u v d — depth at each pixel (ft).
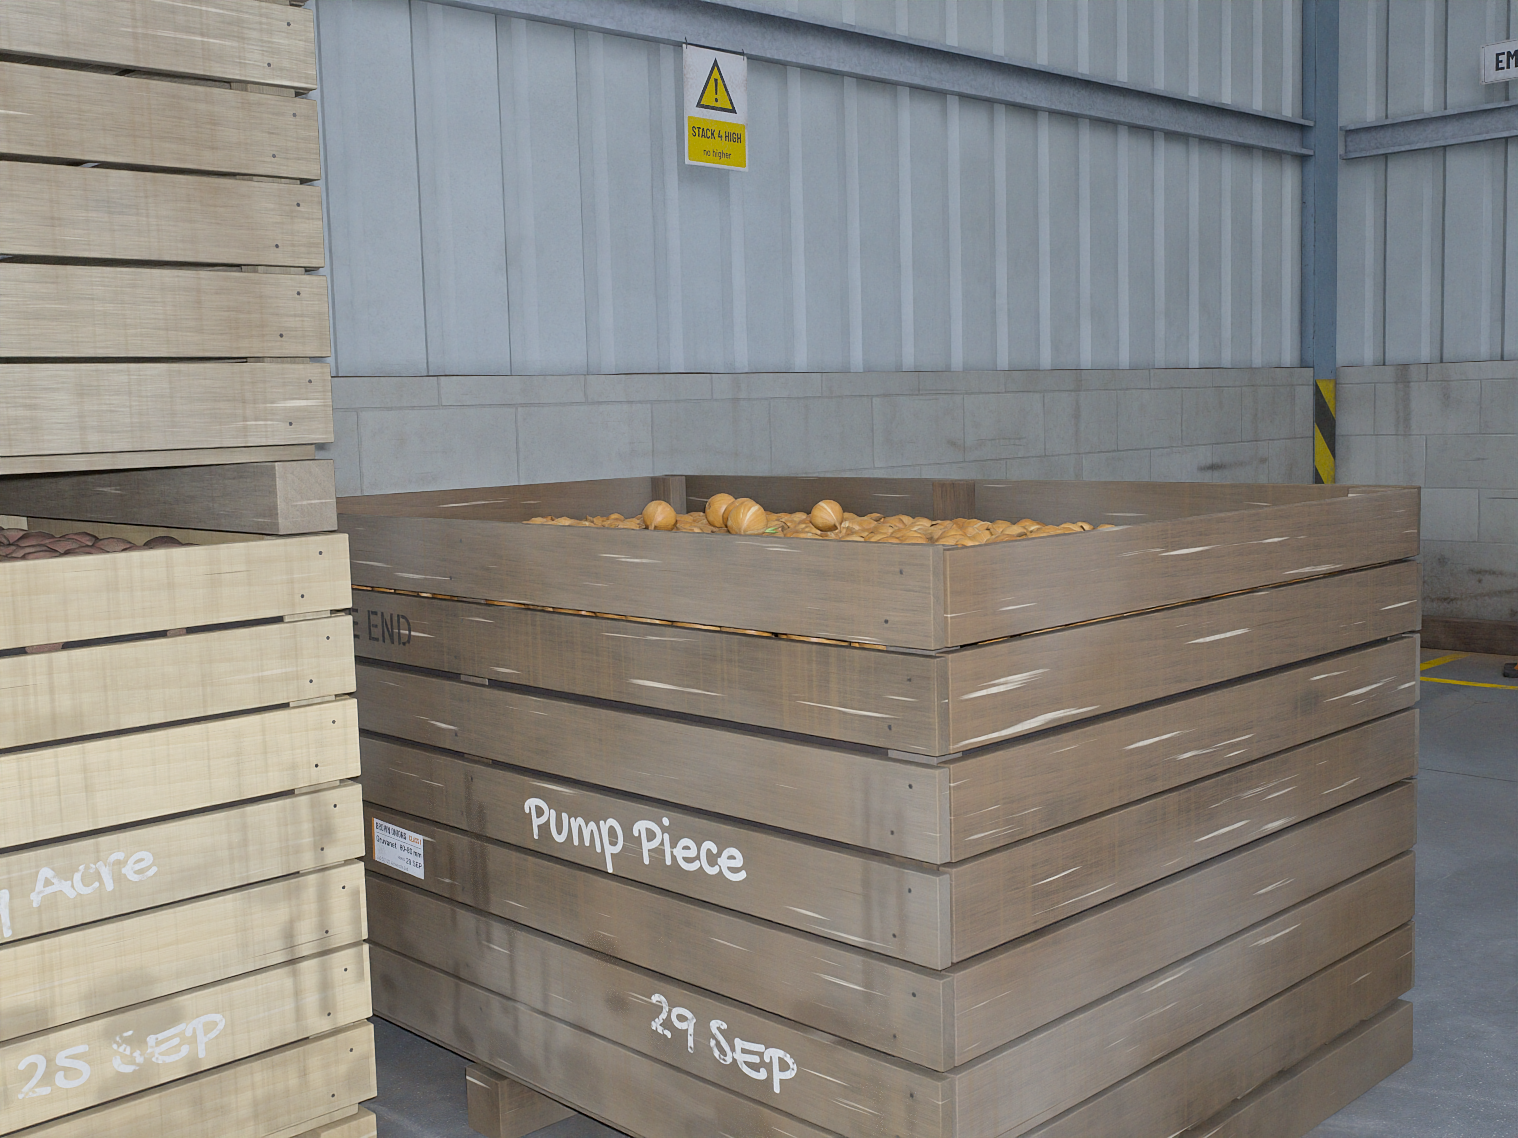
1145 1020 6.778
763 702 6.347
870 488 11.089
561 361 13.878
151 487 8.096
